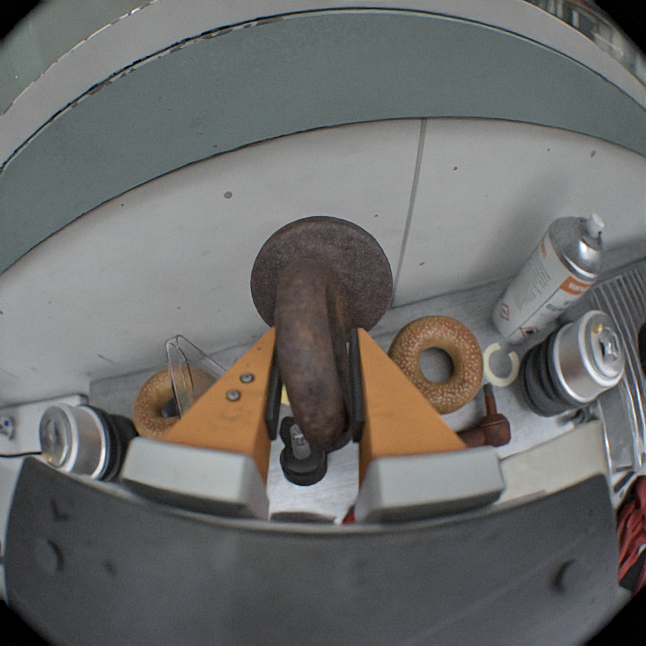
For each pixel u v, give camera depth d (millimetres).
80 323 235
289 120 125
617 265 335
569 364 207
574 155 165
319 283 83
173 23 65
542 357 250
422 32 85
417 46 92
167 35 70
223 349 360
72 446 198
